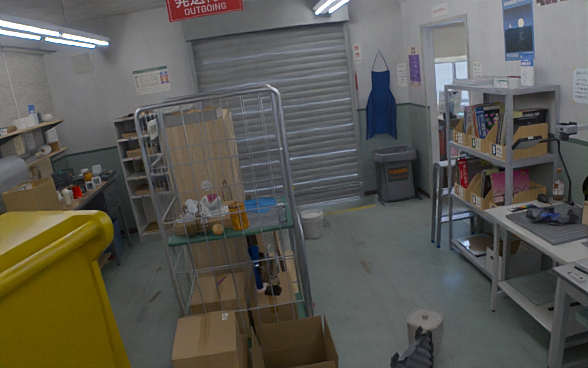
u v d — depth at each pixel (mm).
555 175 2618
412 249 3798
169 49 4684
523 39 2734
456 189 3418
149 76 4735
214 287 2591
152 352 2768
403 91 5150
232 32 4534
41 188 2881
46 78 4558
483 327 2565
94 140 4851
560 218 2179
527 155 2631
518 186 2874
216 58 4759
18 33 2761
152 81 4755
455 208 4606
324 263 3776
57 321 1581
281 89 4930
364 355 2498
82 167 4918
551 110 2588
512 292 2523
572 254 1888
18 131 3347
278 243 3254
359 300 3110
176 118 2735
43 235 1544
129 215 5154
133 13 4521
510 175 2573
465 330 2569
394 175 4984
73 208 3334
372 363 2416
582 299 1649
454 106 5012
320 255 3946
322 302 3154
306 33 4804
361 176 5294
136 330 3053
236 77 4838
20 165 3287
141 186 4906
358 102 5084
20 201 2763
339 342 2658
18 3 3147
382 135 5271
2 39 3713
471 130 3119
